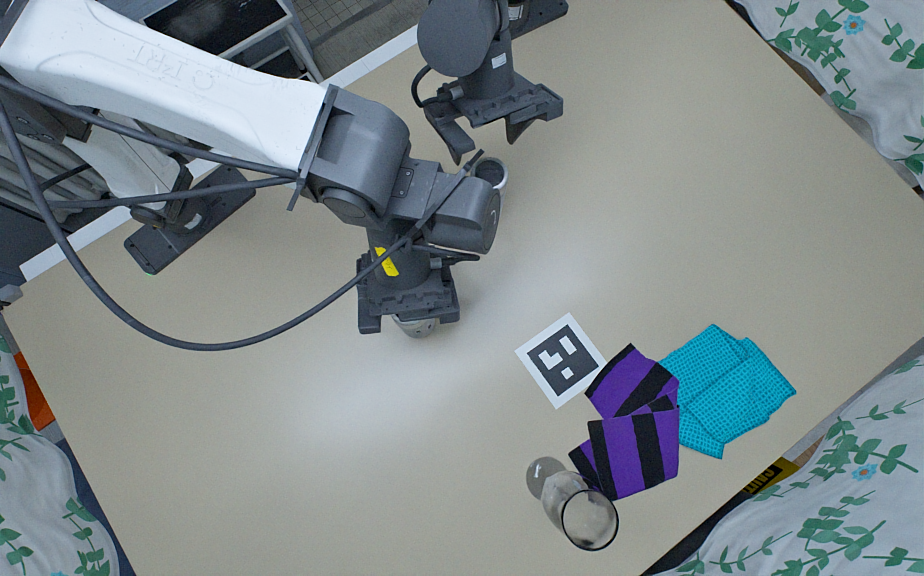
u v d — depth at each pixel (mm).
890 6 626
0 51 270
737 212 713
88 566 567
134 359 667
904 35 627
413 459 637
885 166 728
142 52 290
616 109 751
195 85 297
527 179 725
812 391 655
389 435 644
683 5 792
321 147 329
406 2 1874
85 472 635
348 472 634
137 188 519
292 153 309
